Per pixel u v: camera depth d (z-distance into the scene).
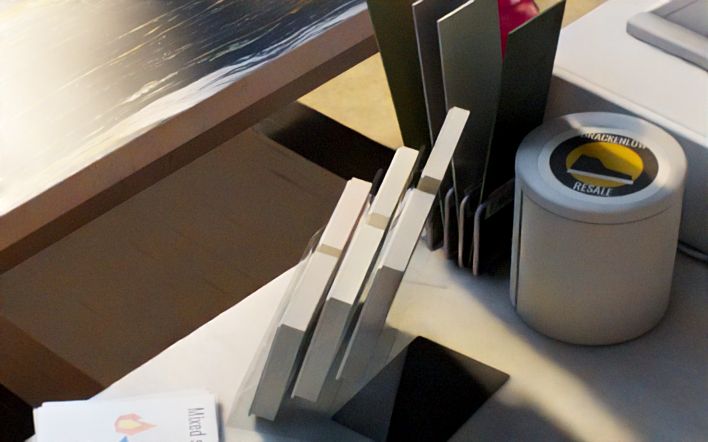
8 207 1.312
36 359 1.926
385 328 1.161
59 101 1.410
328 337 1.031
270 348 1.051
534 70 1.093
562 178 1.080
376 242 1.045
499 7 1.148
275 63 1.450
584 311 1.121
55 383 1.926
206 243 2.006
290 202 2.057
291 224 2.028
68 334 1.900
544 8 2.991
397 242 0.992
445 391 1.115
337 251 1.087
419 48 1.104
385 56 1.135
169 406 1.102
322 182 2.083
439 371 1.128
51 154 1.359
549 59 1.100
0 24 1.496
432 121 1.139
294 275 1.202
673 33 1.218
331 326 1.024
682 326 1.155
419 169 1.183
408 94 1.158
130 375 1.133
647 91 1.190
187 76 1.431
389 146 2.716
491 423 1.095
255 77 1.440
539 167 1.089
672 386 1.114
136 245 2.006
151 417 1.095
